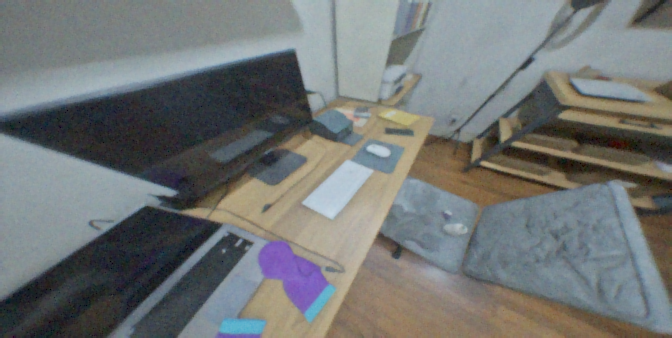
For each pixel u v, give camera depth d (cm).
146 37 35.1
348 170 62.2
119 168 27.6
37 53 26.9
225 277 38.2
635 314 25.5
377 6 64.7
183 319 33.2
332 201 52.8
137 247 32.3
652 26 79.5
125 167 28.1
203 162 38.8
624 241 32.2
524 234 49.6
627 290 27.4
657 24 78.5
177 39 38.9
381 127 85.8
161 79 26.1
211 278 38.1
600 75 96.8
